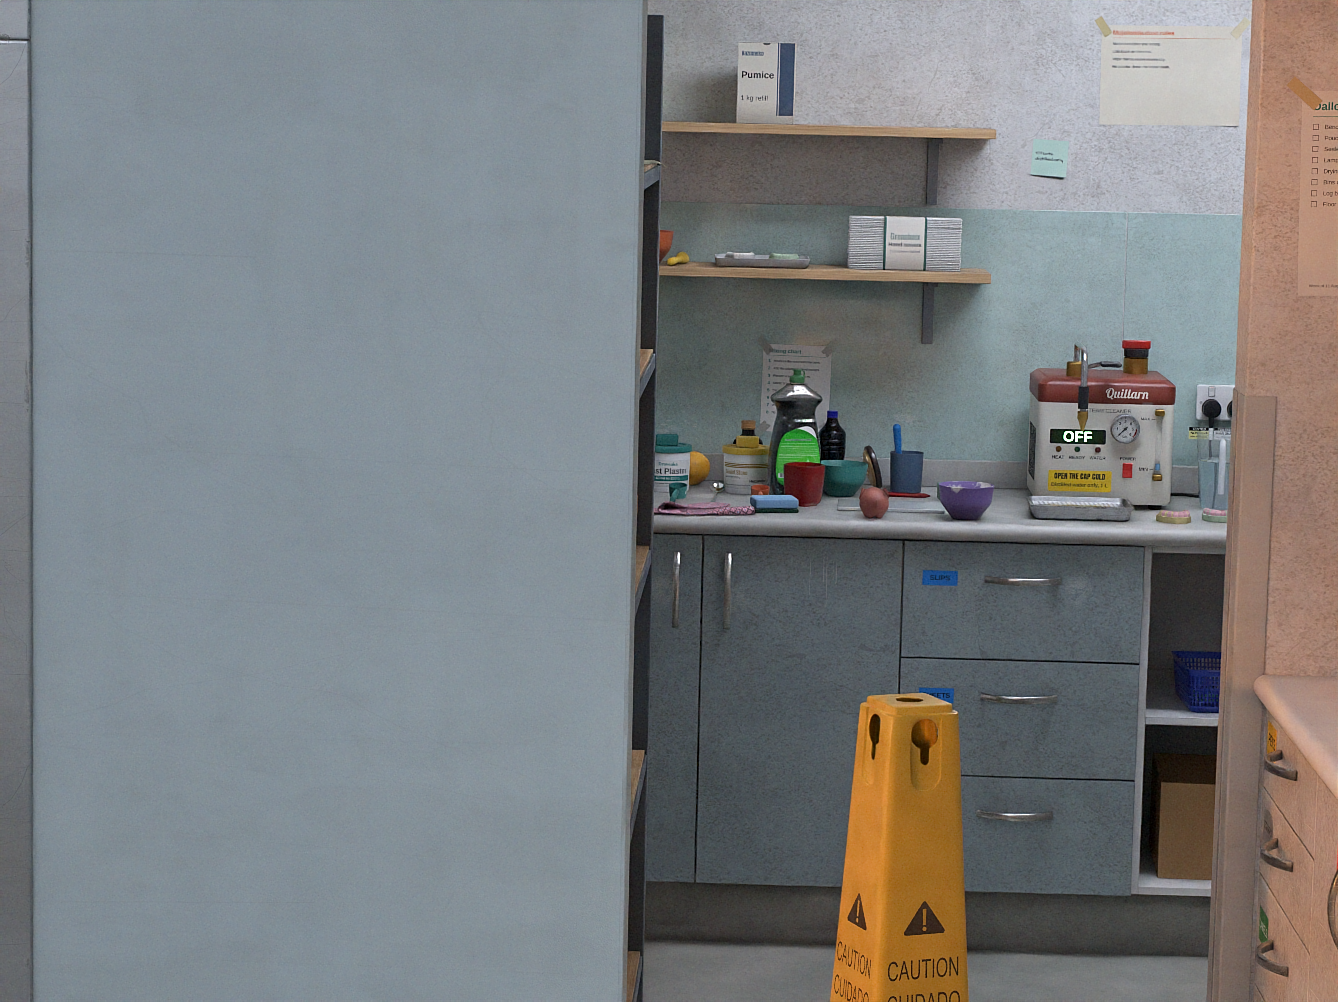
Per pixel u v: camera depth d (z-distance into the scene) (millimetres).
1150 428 6717
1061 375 6781
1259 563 4822
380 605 1361
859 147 6995
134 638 1367
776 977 6405
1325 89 4737
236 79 1337
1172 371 7025
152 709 1370
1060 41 6952
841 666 6529
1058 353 7028
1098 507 6541
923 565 6498
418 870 1375
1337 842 4211
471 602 1360
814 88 6983
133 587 1364
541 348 1346
